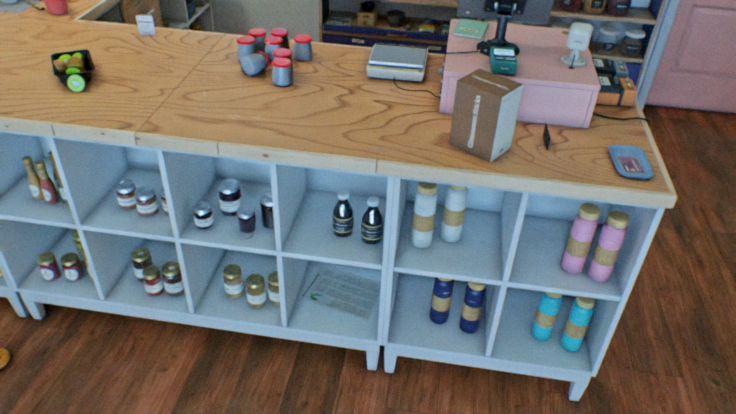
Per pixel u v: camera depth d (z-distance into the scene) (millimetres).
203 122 1933
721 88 4113
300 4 4114
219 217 2222
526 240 2174
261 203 2149
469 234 2191
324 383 2357
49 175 2395
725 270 2942
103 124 1904
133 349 2457
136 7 3027
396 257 2081
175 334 2524
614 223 1879
